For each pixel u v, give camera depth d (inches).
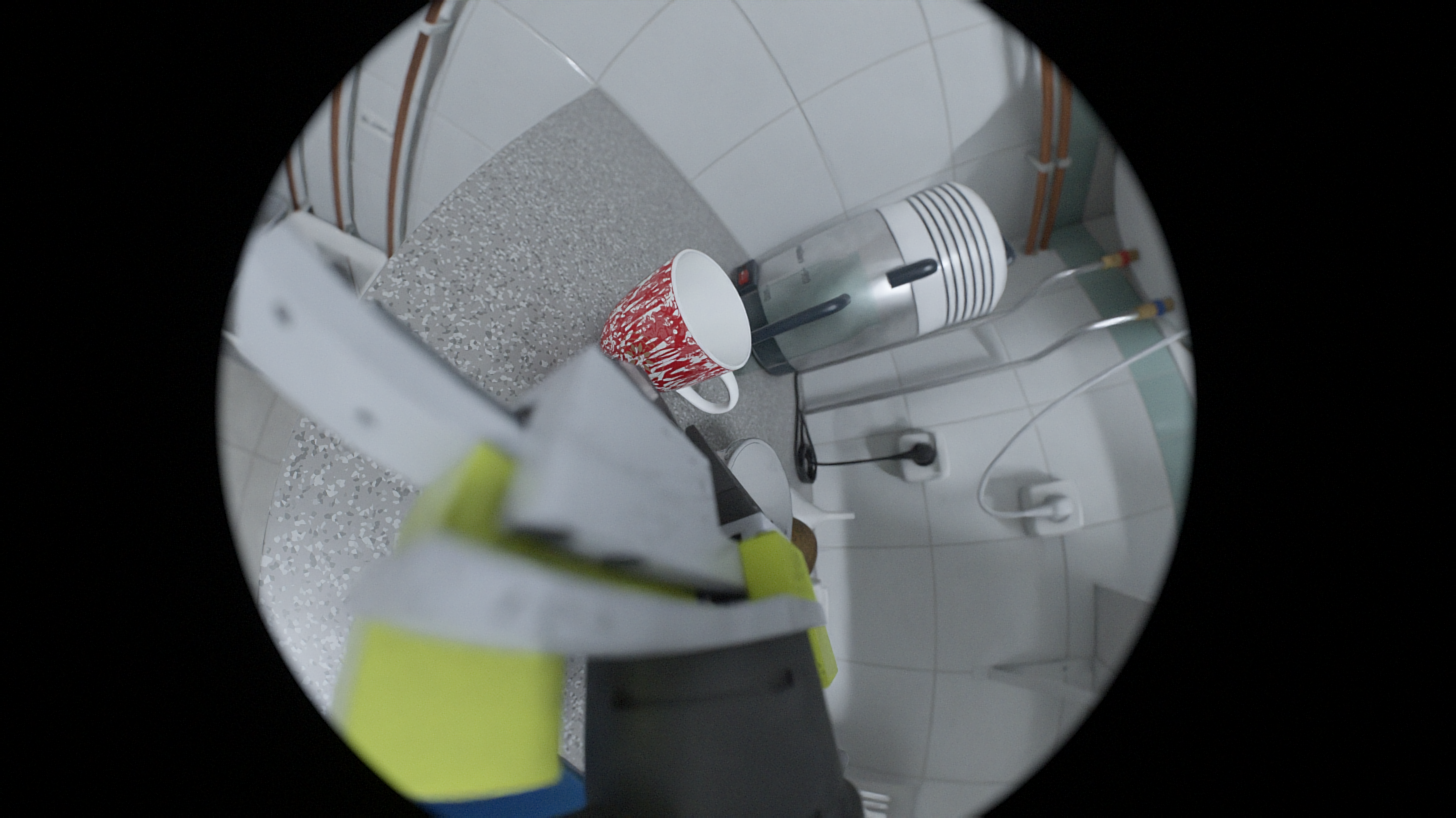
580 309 7.45
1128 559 5.80
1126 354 8.05
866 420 19.29
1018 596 9.59
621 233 9.44
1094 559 7.30
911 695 10.87
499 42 6.64
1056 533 8.72
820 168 13.73
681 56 8.73
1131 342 7.82
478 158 12.32
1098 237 9.53
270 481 11.03
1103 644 4.82
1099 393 9.19
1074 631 6.64
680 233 12.89
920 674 11.17
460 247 4.92
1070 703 4.84
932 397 16.63
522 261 6.19
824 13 6.22
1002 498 12.03
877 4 5.21
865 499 17.51
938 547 13.56
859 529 17.06
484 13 5.03
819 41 7.49
